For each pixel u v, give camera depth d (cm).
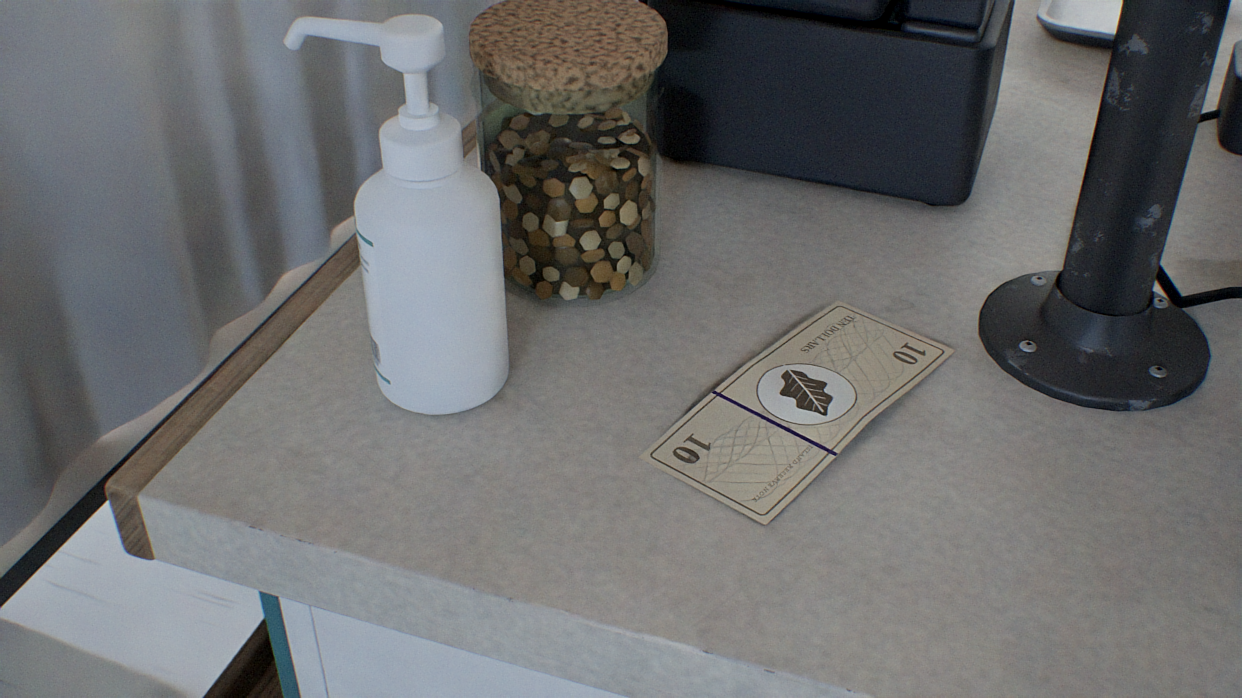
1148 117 54.6
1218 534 52.9
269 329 63.4
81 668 133.7
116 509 54.9
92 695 130.9
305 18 51.8
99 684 132.1
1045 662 47.5
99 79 77.8
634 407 59.1
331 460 55.9
